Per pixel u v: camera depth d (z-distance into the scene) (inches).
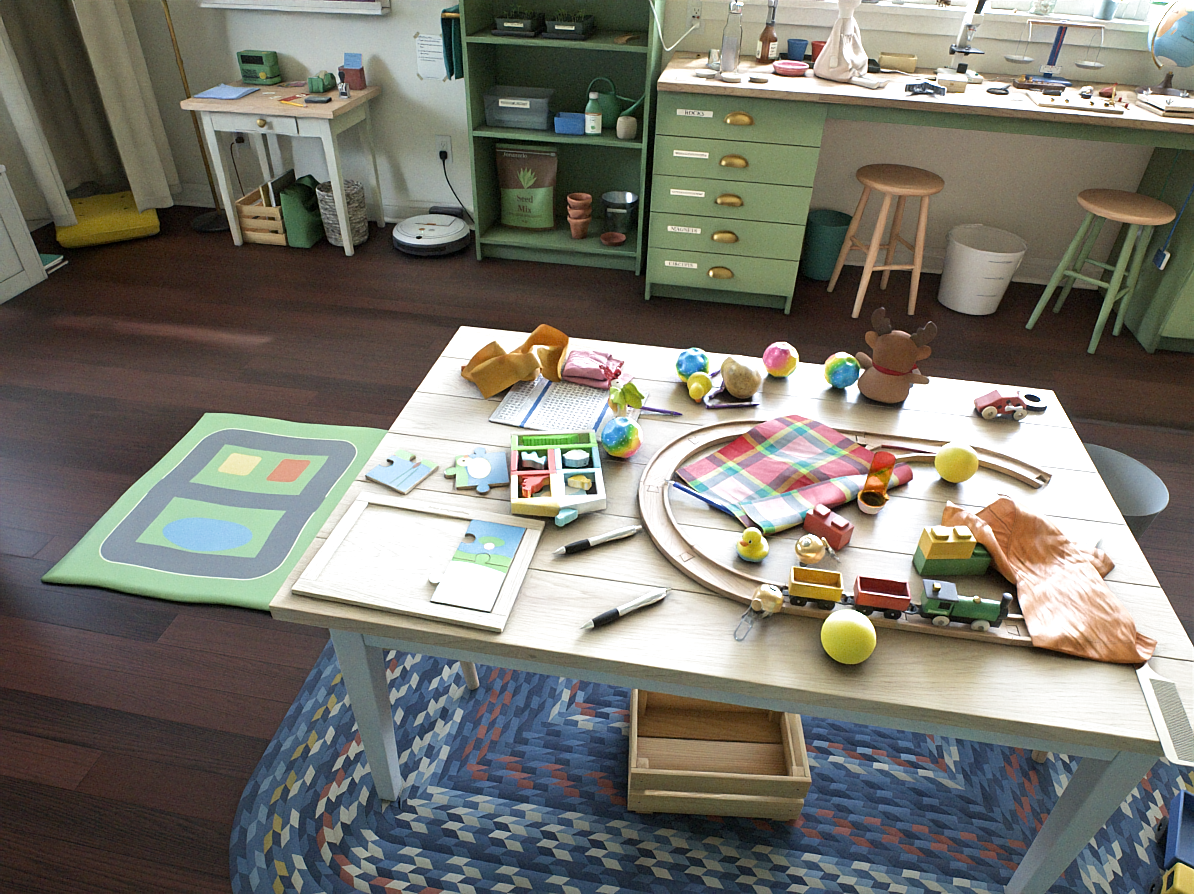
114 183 147.03
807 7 110.43
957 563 41.77
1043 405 56.02
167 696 59.47
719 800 51.52
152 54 131.34
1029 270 127.82
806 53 115.00
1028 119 95.19
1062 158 117.34
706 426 52.43
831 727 58.95
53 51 128.03
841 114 98.63
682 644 37.99
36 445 84.71
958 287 116.38
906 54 110.82
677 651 37.63
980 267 112.69
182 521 75.21
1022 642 38.25
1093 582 40.90
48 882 48.01
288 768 54.86
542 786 54.39
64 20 125.09
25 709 58.01
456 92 126.96
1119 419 95.43
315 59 127.47
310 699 59.60
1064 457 51.56
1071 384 101.97
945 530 41.10
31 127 114.34
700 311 115.86
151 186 128.68
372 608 39.24
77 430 87.20
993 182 121.15
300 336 106.25
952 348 108.98
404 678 61.47
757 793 50.79
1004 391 54.82
